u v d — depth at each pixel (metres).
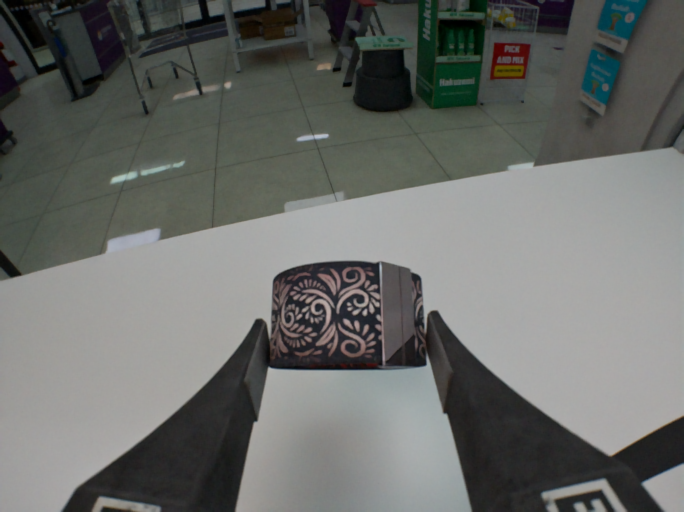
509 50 2.160
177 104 2.831
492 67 2.240
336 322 0.131
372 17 4.556
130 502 0.072
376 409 0.263
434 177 1.867
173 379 0.287
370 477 0.228
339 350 0.127
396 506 0.213
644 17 0.581
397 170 1.926
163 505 0.073
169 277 0.367
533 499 0.068
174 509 0.072
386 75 2.265
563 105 0.906
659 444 0.211
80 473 0.228
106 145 2.472
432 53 2.162
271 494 0.223
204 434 0.096
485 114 2.347
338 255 0.373
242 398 0.116
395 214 0.409
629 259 0.338
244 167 2.046
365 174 1.916
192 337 0.316
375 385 0.277
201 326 0.323
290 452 0.244
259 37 3.337
